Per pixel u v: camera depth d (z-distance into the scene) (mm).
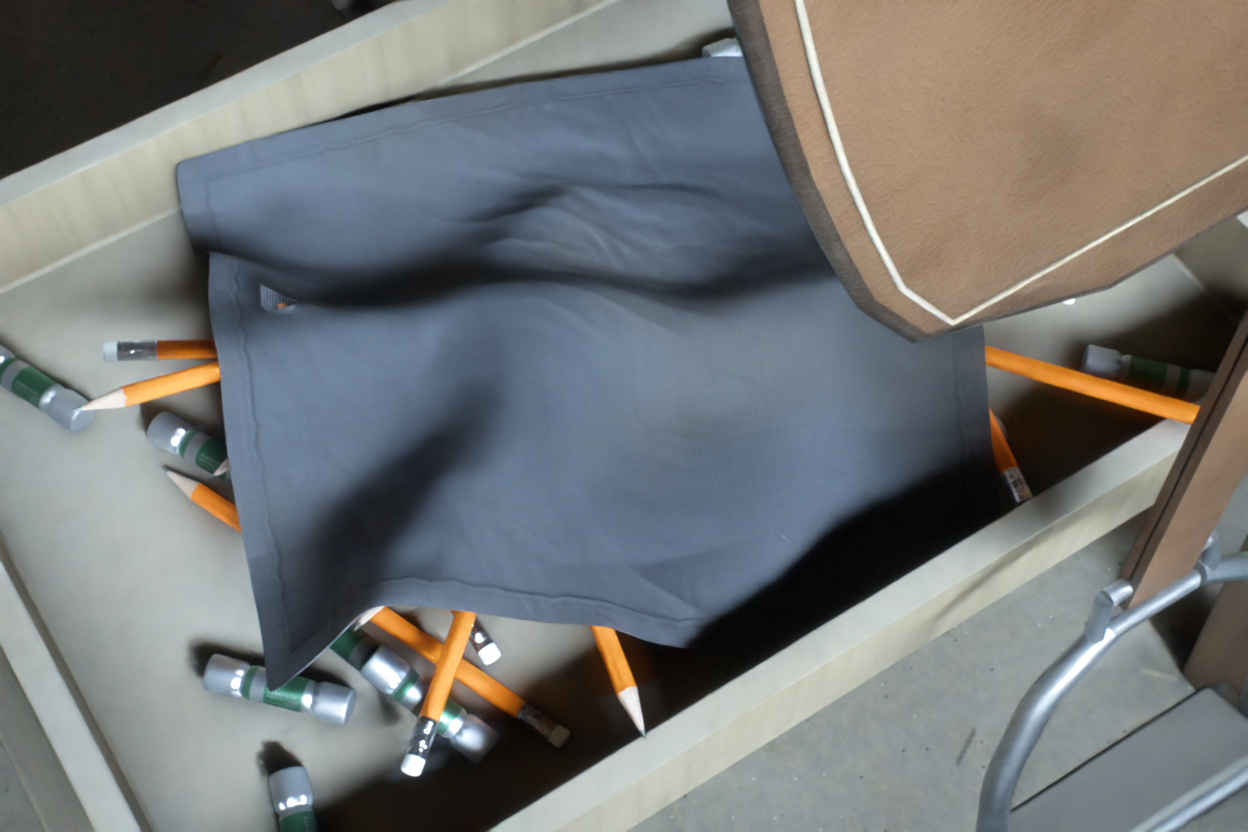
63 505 677
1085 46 313
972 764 956
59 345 710
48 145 1140
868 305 338
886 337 682
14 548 669
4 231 696
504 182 747
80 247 728
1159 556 547
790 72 270
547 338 659
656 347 678
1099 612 565
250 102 716
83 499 678
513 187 744
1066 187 348
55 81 1163
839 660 609
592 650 652
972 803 946
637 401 673
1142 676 981
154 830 619
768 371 674
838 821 940
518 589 595
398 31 732
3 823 936
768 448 663
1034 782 952
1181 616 997
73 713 590
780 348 674
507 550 602
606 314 678
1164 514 527
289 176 743
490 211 737
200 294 722
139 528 673
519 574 599
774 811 942
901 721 966
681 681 647
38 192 690
